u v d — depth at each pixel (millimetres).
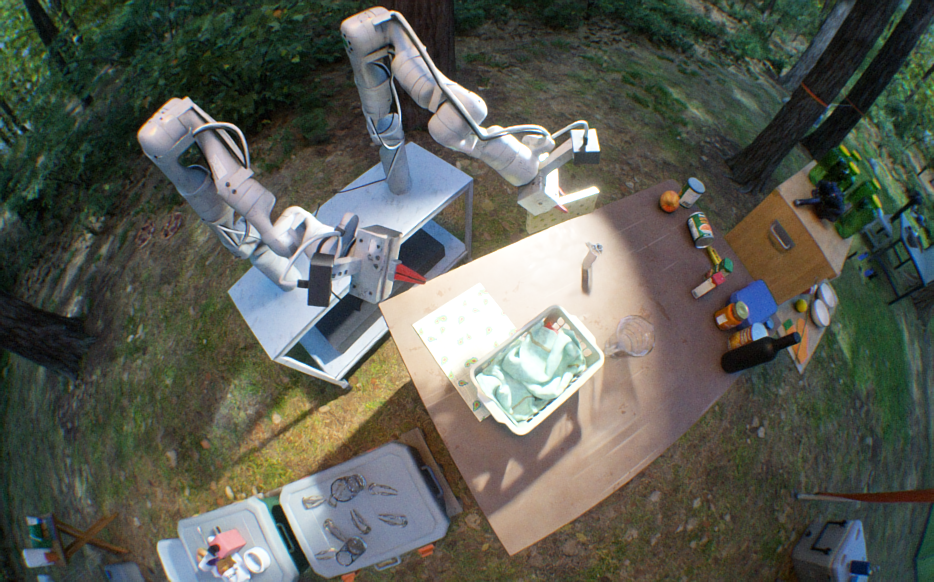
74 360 1277
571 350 715
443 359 775
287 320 919
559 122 2501
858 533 683
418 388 745
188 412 1381
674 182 1091
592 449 695
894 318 1897
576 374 732
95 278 1695
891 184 3897
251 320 911
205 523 797
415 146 1256
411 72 448
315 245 504
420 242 1541
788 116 1623
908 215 3424
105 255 1805
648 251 940
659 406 740
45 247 1808
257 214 471
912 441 1182
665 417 727
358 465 983
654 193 1053
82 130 1648
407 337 796
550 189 566
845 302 1925
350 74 2795
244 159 428
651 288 884
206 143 378
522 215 2035
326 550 828
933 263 1302
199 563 704
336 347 1307
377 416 1493
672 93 3030
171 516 1074
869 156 4155
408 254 1511
